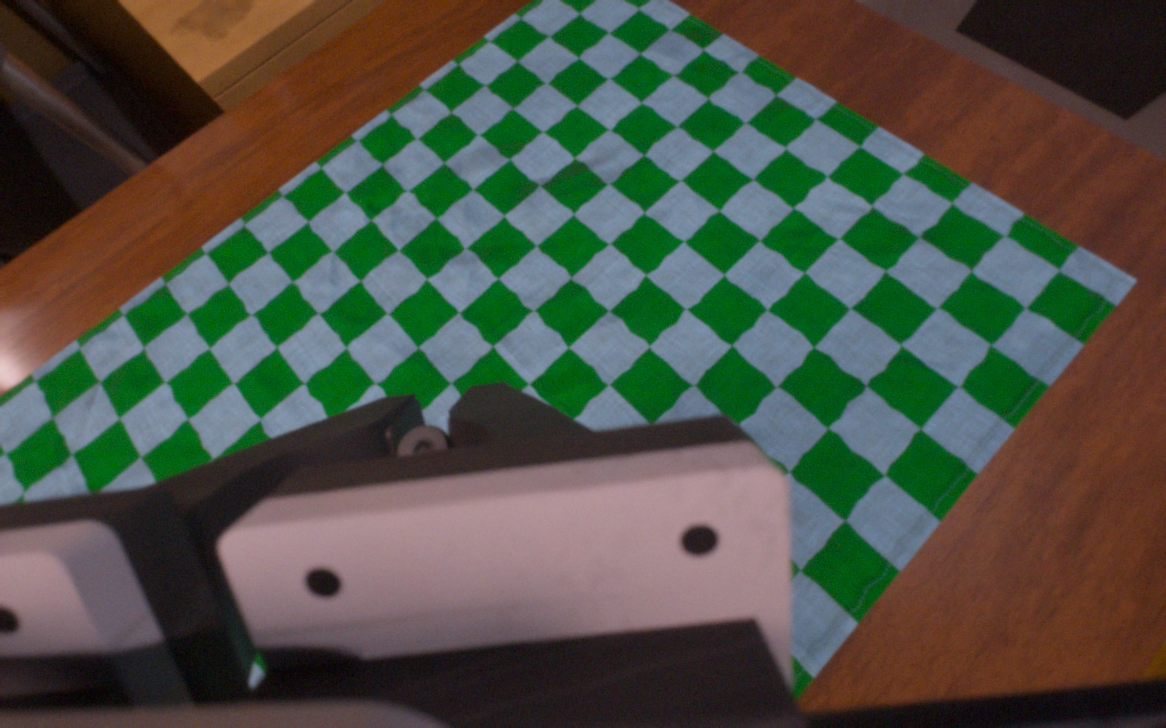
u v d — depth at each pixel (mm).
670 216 310
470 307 302
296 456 79
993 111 315
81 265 343
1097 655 215
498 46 376
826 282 285
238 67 403
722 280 292
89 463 290
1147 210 283
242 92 417
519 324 295
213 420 292
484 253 314
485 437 78
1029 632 220
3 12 724
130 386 305
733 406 266
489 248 315
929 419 254
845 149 315
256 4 414
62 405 305
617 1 380
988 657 219
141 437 293
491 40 379
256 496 73
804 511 245
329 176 348
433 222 326
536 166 334
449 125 353
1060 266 275
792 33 353
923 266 283
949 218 292
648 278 297
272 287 320
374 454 89
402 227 327
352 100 372
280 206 343
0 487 291
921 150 310
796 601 232
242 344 308
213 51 399
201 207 350
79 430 298
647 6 375
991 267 279
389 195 337
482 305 301
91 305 330
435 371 290
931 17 1003
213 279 327
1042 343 262
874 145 314
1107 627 218
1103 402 250
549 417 77
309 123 368
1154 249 275
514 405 87
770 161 317
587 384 278
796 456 254
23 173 750
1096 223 283
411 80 373
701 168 320
